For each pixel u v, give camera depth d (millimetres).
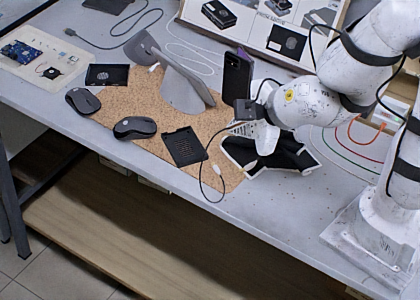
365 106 1061
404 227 1180
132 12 1824
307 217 1309
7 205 1975
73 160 2499
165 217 2084
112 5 1826
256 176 1386
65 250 2194
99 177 2199
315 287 1913
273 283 1918
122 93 1563
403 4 907
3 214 2116
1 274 2116
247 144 1415
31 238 2225
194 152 1420
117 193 2150
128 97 1553
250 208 1321
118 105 1531
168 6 1853
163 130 1474
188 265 1953
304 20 1601
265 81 1200
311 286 1915
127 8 1838
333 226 1273
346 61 978
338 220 1284
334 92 1077
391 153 1073
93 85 1581
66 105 1529
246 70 1438
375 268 1205
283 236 1272
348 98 1077
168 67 1500
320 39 1590
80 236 2017
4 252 2179
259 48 1672
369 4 1597
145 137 1446
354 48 957
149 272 1930
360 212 1207
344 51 979
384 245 1184
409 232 1174
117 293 2080
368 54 949
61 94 1557
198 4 1732
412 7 905
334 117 1085
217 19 1714
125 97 1552
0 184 1914
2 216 2116
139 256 1971
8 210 1994
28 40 1706
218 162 1407
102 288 2092
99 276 2124
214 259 1973
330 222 1302
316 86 1053
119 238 2017
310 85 1052
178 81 1488
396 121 1475
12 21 1772
